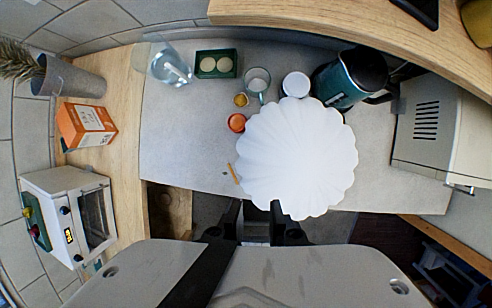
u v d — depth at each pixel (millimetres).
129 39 530
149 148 621
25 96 430
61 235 404
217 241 54
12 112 383
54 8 245
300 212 361
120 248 740
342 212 1436
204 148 590
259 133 351
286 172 318
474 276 1102
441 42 98
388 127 487
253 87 531
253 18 135
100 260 703
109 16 361
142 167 638
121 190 674
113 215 689
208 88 557
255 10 128
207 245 53
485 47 72
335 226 1465
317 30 135
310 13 121
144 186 678
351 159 332
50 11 249
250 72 463
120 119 623
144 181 675
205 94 561
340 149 319
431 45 102
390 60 411
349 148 332
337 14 117
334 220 1458
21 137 445
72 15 304
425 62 114
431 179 478
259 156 350
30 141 494
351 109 501
